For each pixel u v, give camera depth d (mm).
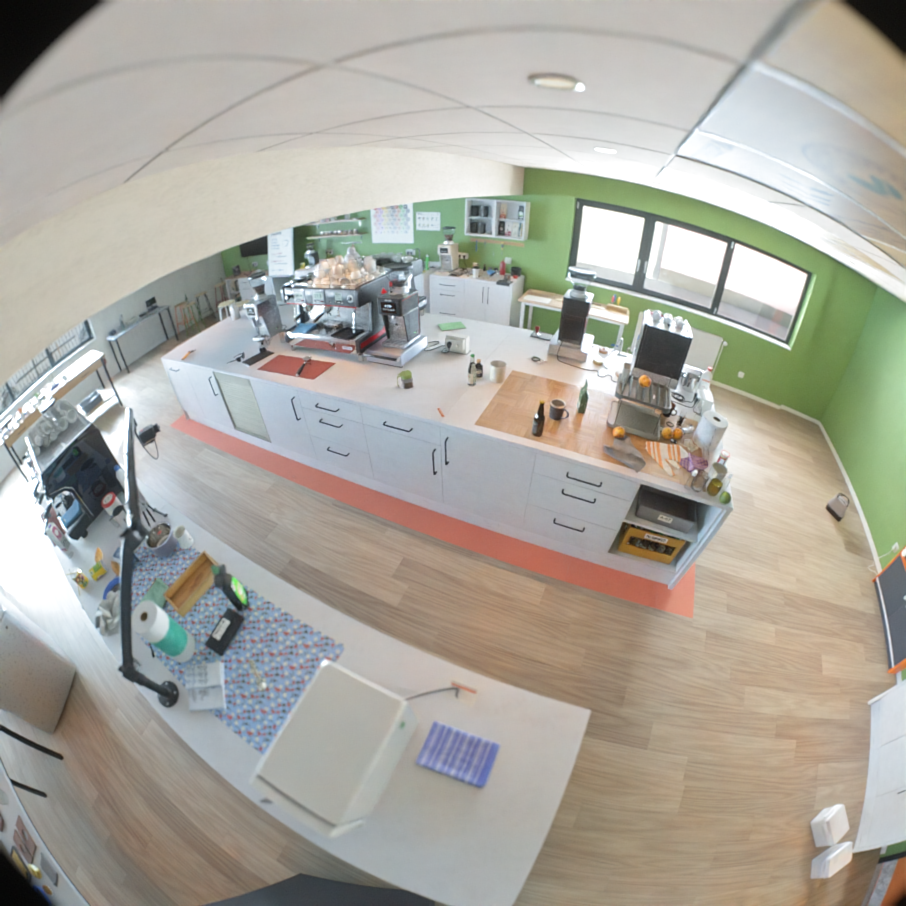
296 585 2385
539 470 2201
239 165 971
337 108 625
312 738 735
